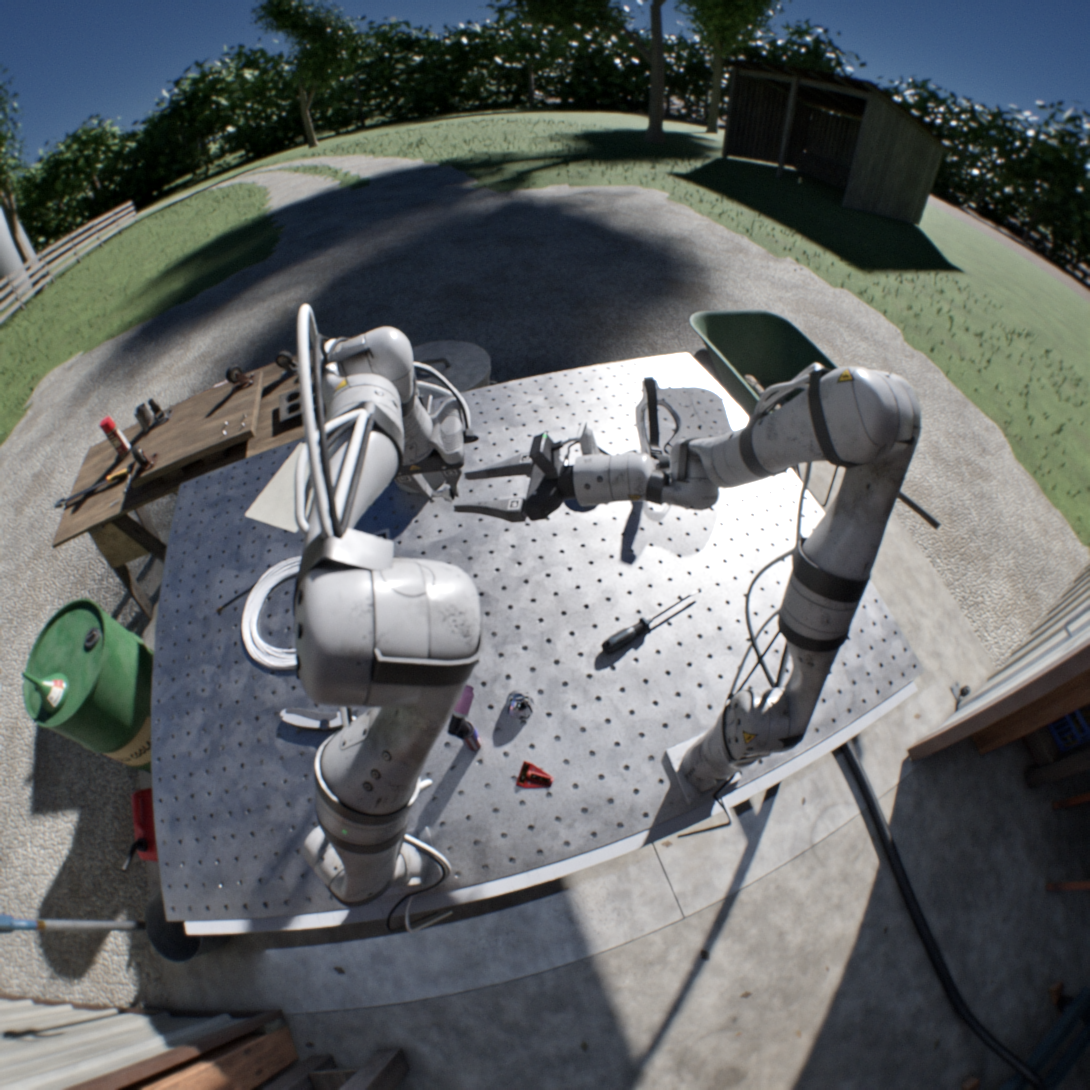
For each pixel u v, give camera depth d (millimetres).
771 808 1472
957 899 1112
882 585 1978
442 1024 1069
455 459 610
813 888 1273
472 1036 1046
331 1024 1032
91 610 1168
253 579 1110
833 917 1194
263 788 820
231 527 1211
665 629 1017
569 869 751
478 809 817
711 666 964
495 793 834
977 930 1009
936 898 1139
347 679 244
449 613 270
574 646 1002
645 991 1130
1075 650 764
